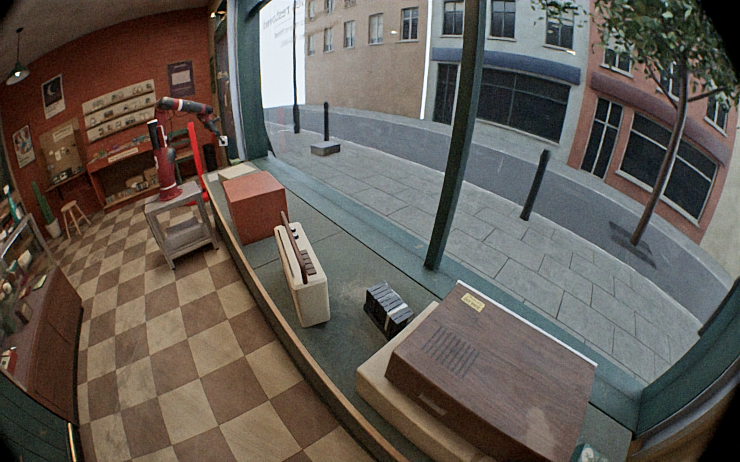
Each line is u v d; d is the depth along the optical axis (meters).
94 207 2.405
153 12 1.664
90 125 1.851
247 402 0.902
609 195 3.811
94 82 1.628
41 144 1.266
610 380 0.425
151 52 2.068
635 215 2.999
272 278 0.904
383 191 2.925
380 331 0.724
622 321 1.115
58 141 1.518
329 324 0.742
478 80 0.569
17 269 0.826
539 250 1.971
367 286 0.890
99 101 1.825
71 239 1.797
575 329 1.180
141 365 0.909
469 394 0.298
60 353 0.558
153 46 2.037
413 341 0.391
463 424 0.297
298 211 1.352
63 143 1.606
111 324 1.064
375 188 2.992
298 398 0.958
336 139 5.331
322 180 3.177
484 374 0.324
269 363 1.103
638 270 1.594
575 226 2.408
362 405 0.521
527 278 1.655
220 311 1.352
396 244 1.116
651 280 1.415
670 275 1.398
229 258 1.792
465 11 0.457
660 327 0.898
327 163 3.795
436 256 0.923
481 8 0.428
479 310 0.441
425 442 0.369
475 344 0.377
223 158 3.500
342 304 0.815
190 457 0.589
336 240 1.130
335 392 0.553
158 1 1.440
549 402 0.254
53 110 1.247
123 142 2.428
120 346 0.958
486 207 2.688
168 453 0.562
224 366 1.045
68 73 1.190
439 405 0.328
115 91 1.961
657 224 2.760
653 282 1.381
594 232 2.301
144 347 1.013
